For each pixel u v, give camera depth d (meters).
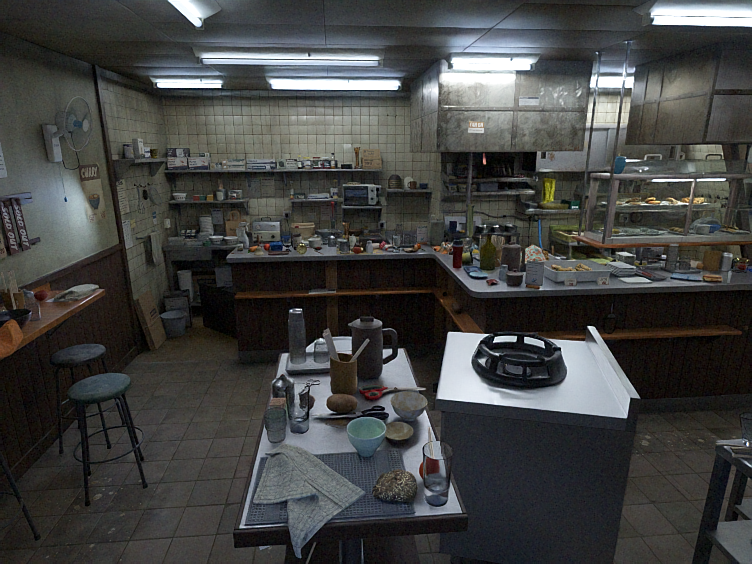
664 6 2.084
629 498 2.457
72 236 3.238
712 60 2.961
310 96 5.155
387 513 1.118
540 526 1.822
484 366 1.950
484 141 3.603
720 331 2.995
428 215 5.609
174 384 3.680
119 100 4.016
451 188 4.718
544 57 3.366
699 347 3.143
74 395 2.331
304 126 5.231
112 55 3.245
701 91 3.051
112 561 2.090
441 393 1.807
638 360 3.126
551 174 4.744
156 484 2.573
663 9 2.102
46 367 2.908
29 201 2.764
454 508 1.138
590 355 2.137
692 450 2.851
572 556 1.827
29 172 2.798
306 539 1.069
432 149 3.740
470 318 3.244
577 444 1.700
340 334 4.061
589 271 2.897
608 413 1.665
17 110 2.706
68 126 2.939
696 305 3.054
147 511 2.380
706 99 3.016
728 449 1.555
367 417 1.377
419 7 2.189
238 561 2.088
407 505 1.143
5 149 2.597
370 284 3.981
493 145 3.617
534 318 2.976
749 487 2.536
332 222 5.066
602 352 1.981
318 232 5.543
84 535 2.232
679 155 4.751
